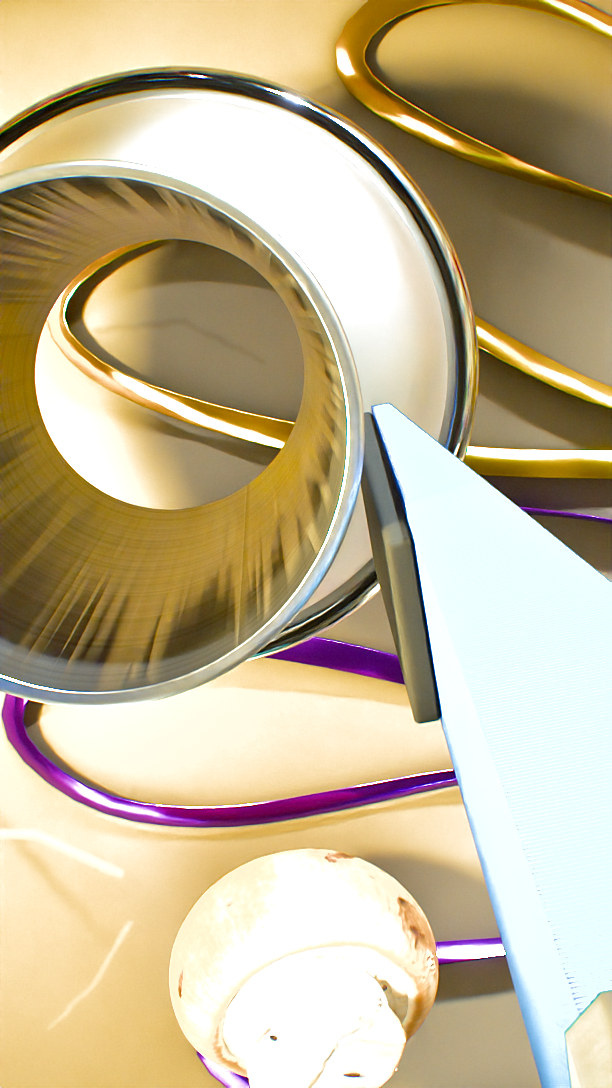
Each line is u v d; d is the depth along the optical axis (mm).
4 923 350
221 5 319
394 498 141
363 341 255
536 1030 96
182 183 131
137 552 212
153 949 357
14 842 346
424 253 273
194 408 332
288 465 223
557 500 352
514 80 332
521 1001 104
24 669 139
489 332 340
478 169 334
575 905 80
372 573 278
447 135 329
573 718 98
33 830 347
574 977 75
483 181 335
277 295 333
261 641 135
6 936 350
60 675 140
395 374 258
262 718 350
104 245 233
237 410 333
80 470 333
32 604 164
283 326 334
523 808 89
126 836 350
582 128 336
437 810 361
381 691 353
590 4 331
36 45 315
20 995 354
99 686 137
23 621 156
